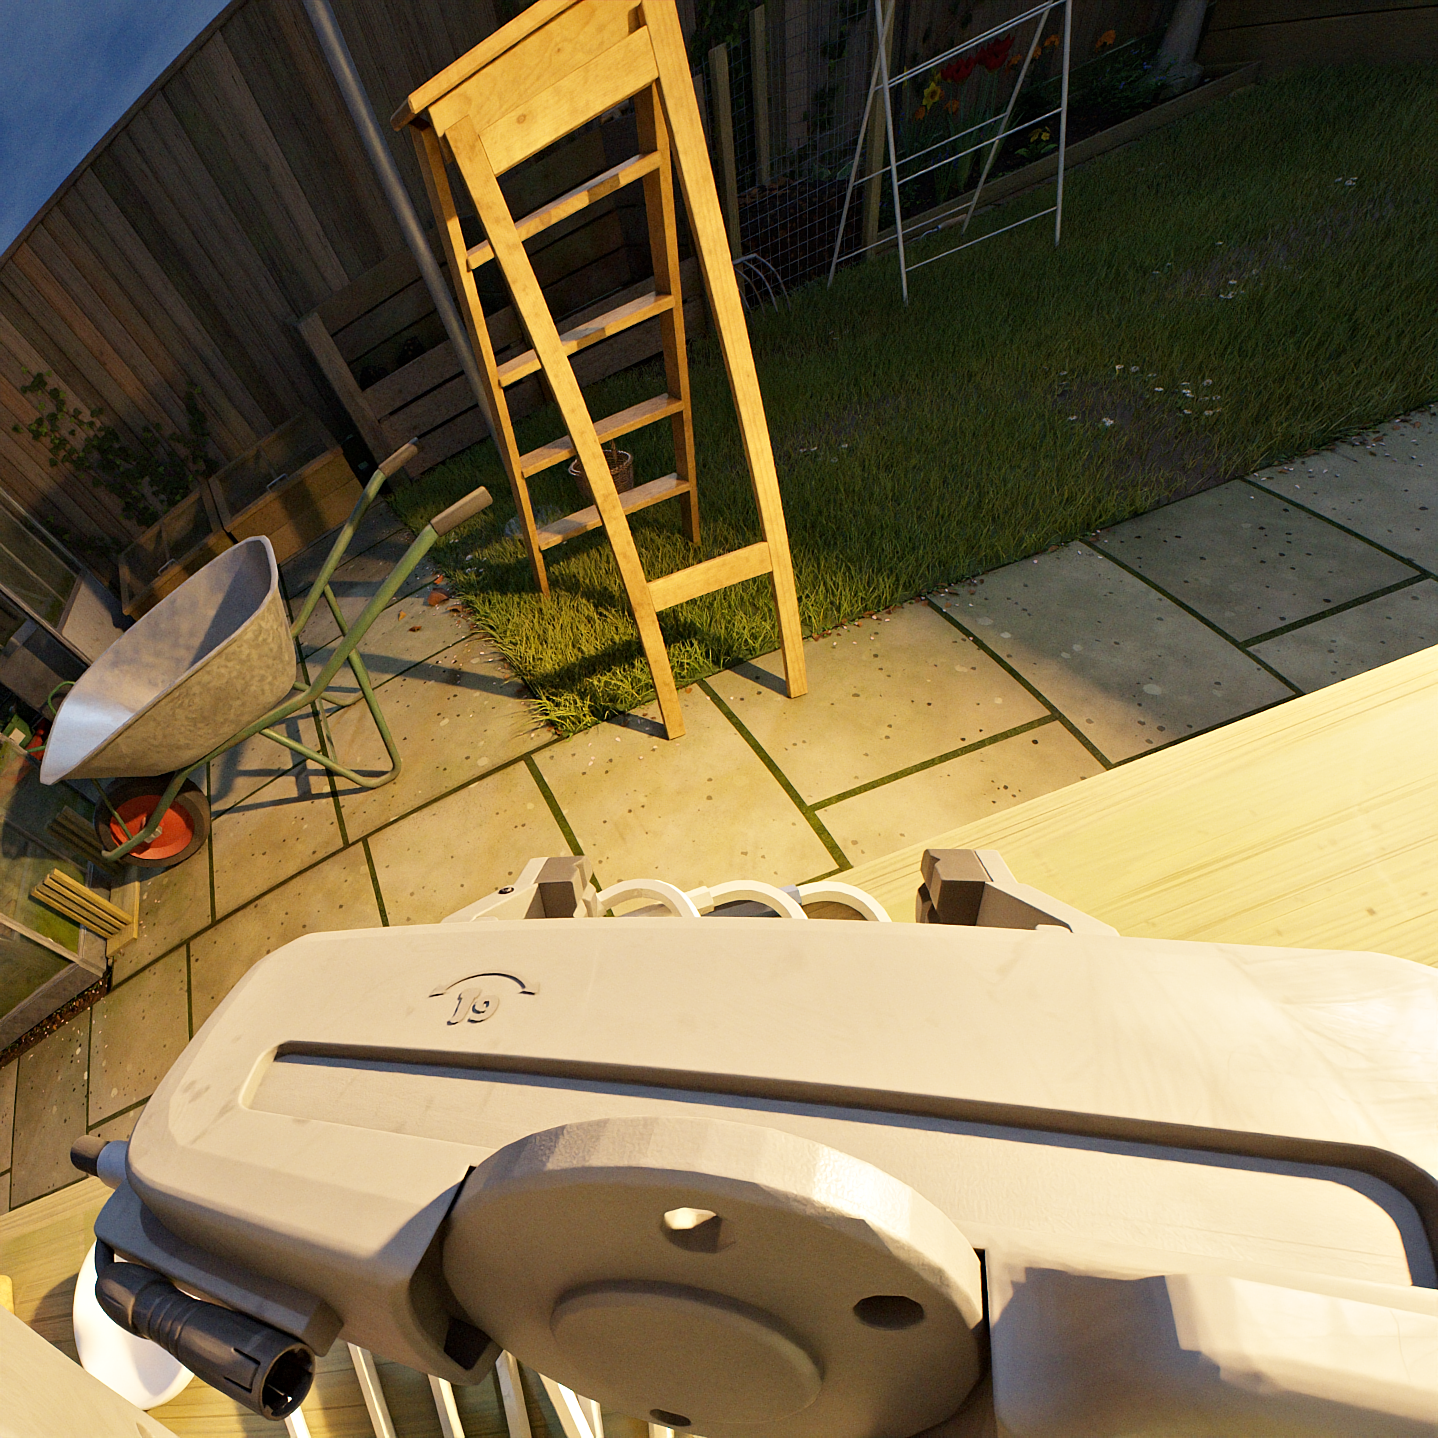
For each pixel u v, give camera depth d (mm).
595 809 1136
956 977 55
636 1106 68
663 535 1175
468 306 604
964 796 730
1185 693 502
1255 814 92
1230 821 97
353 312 1624
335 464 1917
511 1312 74
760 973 70
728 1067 63
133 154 1026
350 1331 87
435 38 788
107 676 1451
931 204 852
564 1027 79
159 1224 105
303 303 1609
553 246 1368
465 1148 71
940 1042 51
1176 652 510
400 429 1771
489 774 1307
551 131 330
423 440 1818
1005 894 70
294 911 1512
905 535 842
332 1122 88
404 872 1357
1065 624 633
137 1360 287
